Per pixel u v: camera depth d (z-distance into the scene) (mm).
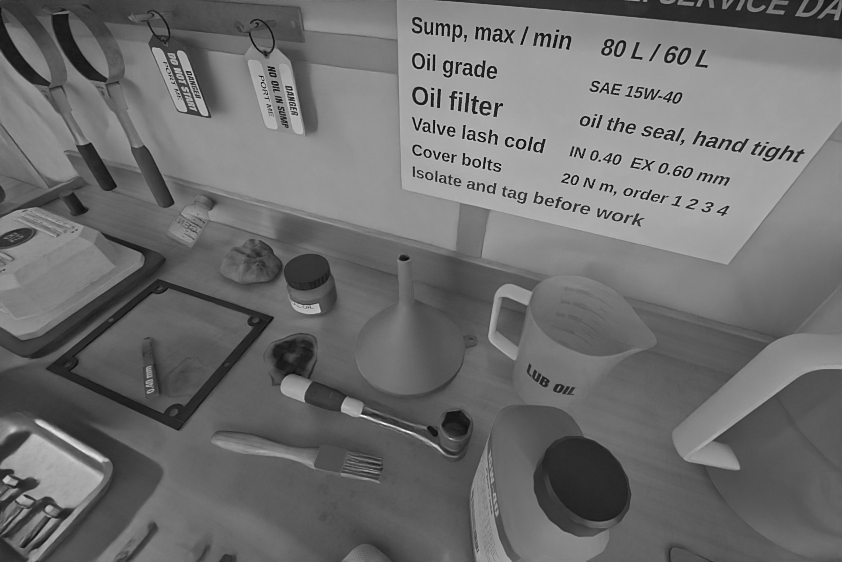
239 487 398
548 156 416
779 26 280
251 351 525
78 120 722
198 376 495
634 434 447
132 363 507
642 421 459
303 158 564
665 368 515
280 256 675
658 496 397
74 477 399
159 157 700
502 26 351
